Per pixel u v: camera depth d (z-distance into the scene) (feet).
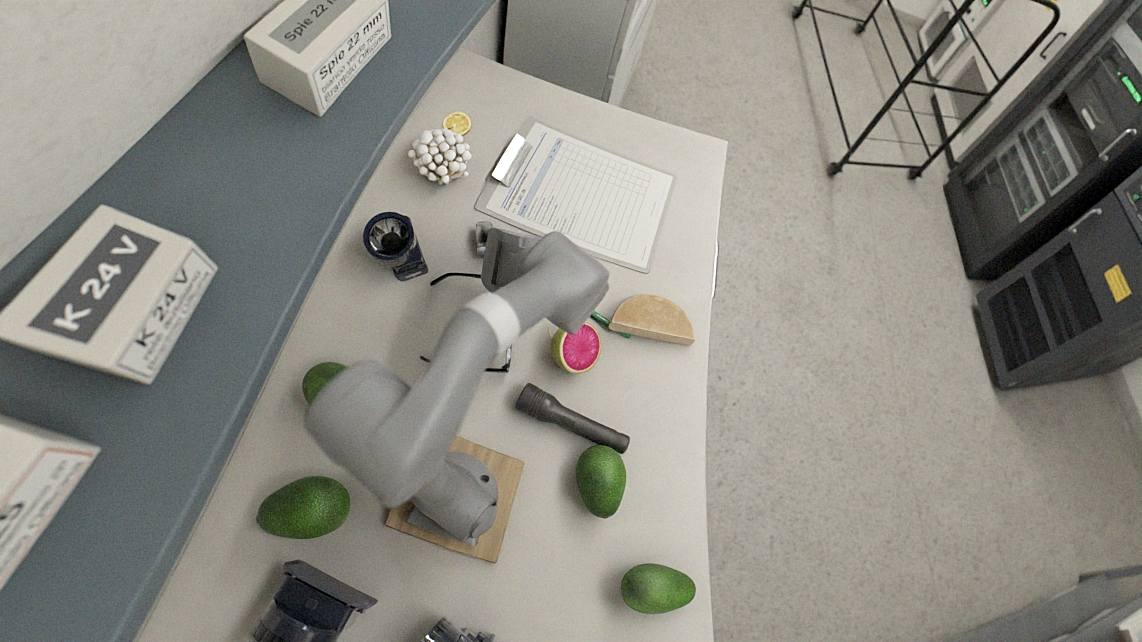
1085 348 4.829
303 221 0.594
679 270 2.435
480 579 0.700
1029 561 3.623
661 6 8.045
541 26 3.153
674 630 0.925
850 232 6.709
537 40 3.210
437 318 1.392
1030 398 5.759
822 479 3.692
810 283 5.674
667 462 1.565
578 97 2.877
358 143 0.828
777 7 10.129
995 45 9.292
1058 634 2.617
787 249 5.901
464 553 0.727
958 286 6.920
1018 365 5.455
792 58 9.128
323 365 0.811
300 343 0.845
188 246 0.303
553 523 1.053
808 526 3.198
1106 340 4.797
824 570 2.861
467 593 0.631
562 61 3.366
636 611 0.924
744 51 8.484
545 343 1.670
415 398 0.473
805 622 2.338
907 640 2.463
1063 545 3.922
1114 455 5.405
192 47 0.489
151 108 0.367
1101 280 5.094
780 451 3.752
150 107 0.364
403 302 1.321
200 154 0.447
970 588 3.151
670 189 2.809
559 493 1.173
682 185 2.896
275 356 0.385
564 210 2.253
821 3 11.262
